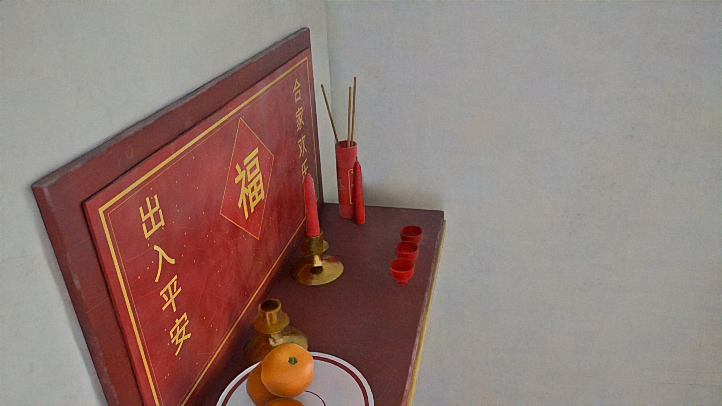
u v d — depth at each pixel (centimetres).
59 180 43.5
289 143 91.5
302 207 100.2
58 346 46.7
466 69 110.8
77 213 45.7
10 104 40.4
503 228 125.2
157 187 55.7
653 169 111.7
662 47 101.2
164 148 56.5
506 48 107.3
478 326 139.4
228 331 73.9
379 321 82.0
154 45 56.9
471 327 140.0
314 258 92.3
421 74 113.3
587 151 113.0
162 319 58.2
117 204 49.9
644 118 107.6
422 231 98.6
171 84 60.3
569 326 133.3
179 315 61.5
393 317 82.6
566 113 110.4
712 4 96.3
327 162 120.6
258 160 79.7
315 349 77.2
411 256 92.7
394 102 117.4
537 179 118.1
